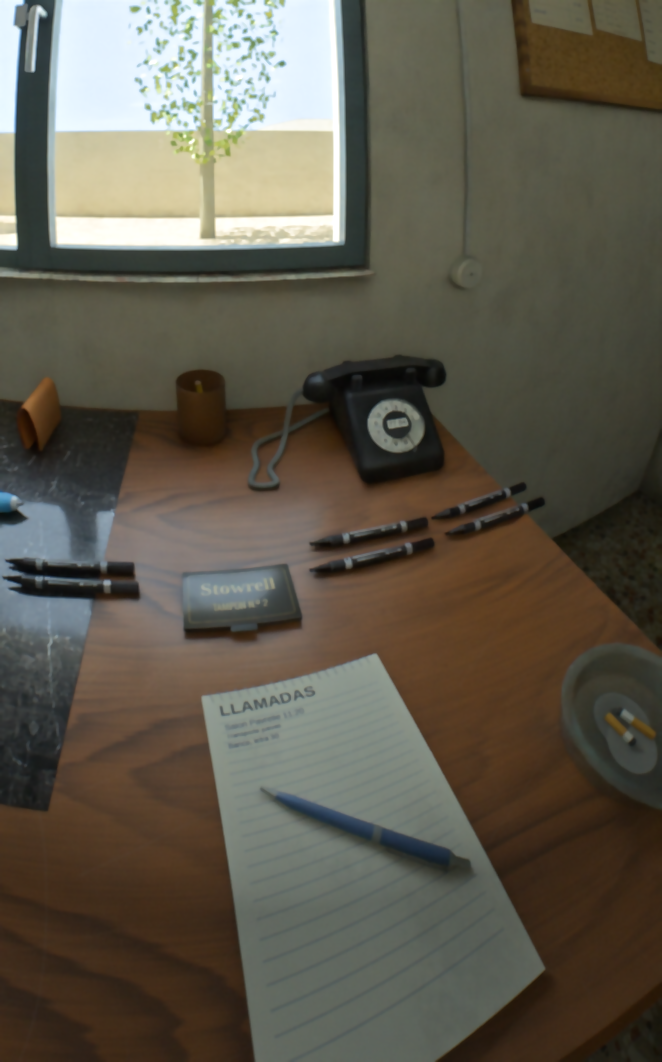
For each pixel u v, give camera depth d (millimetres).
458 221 720
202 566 322
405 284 708
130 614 249
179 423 574
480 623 209
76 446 521
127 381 659
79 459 491
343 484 457
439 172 716
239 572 306
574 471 769
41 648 190
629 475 803
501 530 322
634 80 765
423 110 713
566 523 775
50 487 421
